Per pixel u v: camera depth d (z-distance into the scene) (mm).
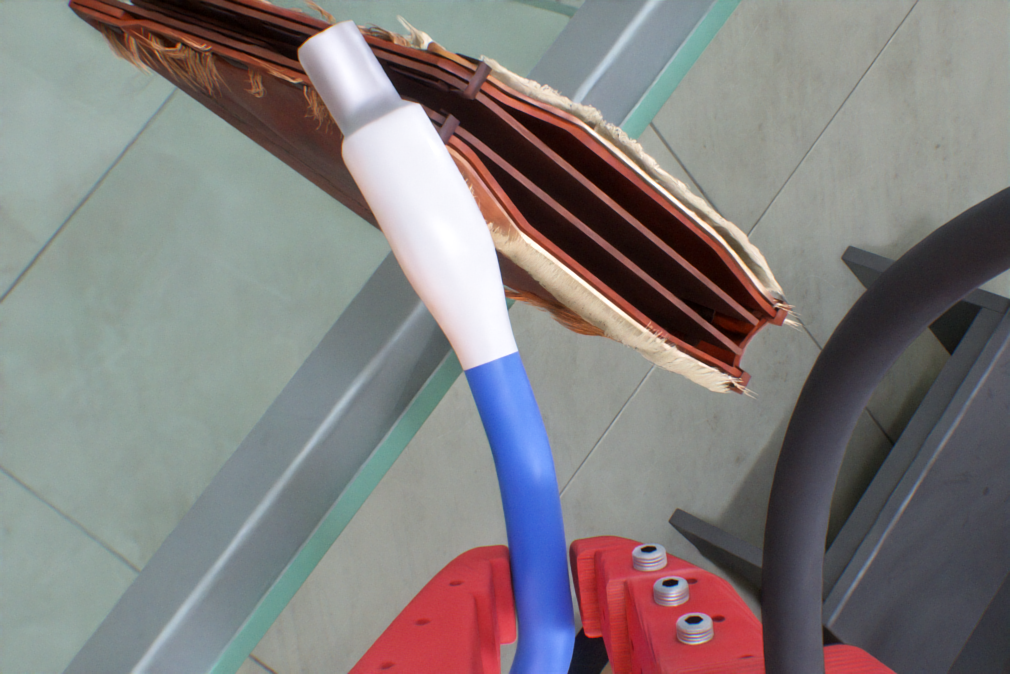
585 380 1949
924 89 2169
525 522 240
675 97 1929
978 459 1969
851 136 2111
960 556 1992
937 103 2189
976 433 1955
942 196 2237
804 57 2032
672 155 1947
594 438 1978
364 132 240
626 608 234
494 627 237
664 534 2082
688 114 1946
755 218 2047
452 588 235
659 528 2075
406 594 1870
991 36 2220
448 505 1875
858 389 94
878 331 91
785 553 101
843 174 2119
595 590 245
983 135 2257
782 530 100
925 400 1993
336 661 1836
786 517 100
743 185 2023
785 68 2018
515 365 240
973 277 86
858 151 2125
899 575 1934
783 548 101
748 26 1969
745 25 1965
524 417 239
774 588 102
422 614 229
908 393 2291
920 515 1930
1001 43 2235
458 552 1899
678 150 1950
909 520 1921
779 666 105
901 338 91
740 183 2019
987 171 2279
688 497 2092
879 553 1903
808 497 99
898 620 1952
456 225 238
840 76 2075
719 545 2030
